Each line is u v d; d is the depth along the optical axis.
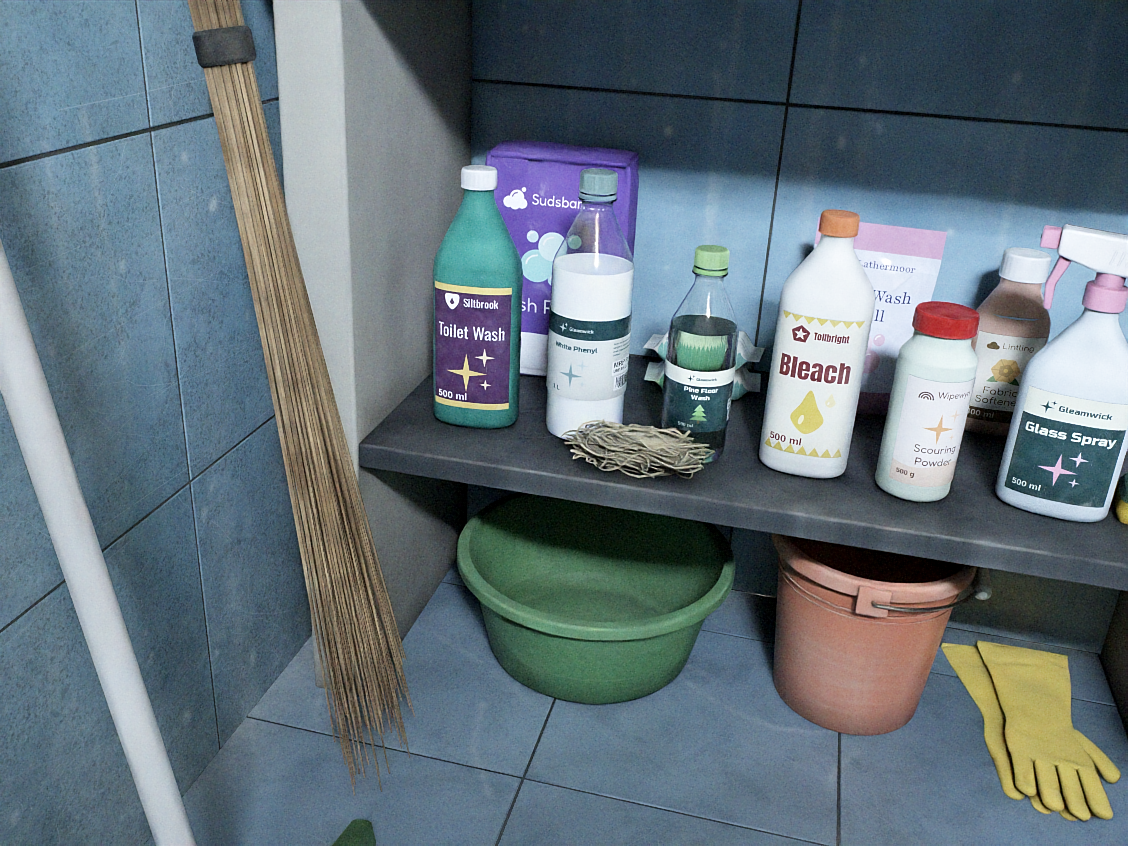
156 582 0.885
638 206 1.177
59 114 0.694
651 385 1.165
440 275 0.985
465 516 1.386
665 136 1.139
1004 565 0.883
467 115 1.167
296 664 1.166
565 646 1.068
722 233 1.165
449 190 1.145
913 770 1.056
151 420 0.845
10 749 0.737
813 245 1.145
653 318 1.224
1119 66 1.007
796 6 1.057
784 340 0.934
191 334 0.883
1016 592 1.244
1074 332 0.873
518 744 1.065
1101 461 0.890
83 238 0.735
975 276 1.115
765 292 1.179
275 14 0.850
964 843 0.971
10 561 0.710
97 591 0.580
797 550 1.048
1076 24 1.002
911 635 1.035
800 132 1.103
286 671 1.154
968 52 1.034
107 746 0.850
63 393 0.737
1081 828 0.995
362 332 0.970
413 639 1.217
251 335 0.981
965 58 1.037
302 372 0.860
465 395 1.025
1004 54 1.027
